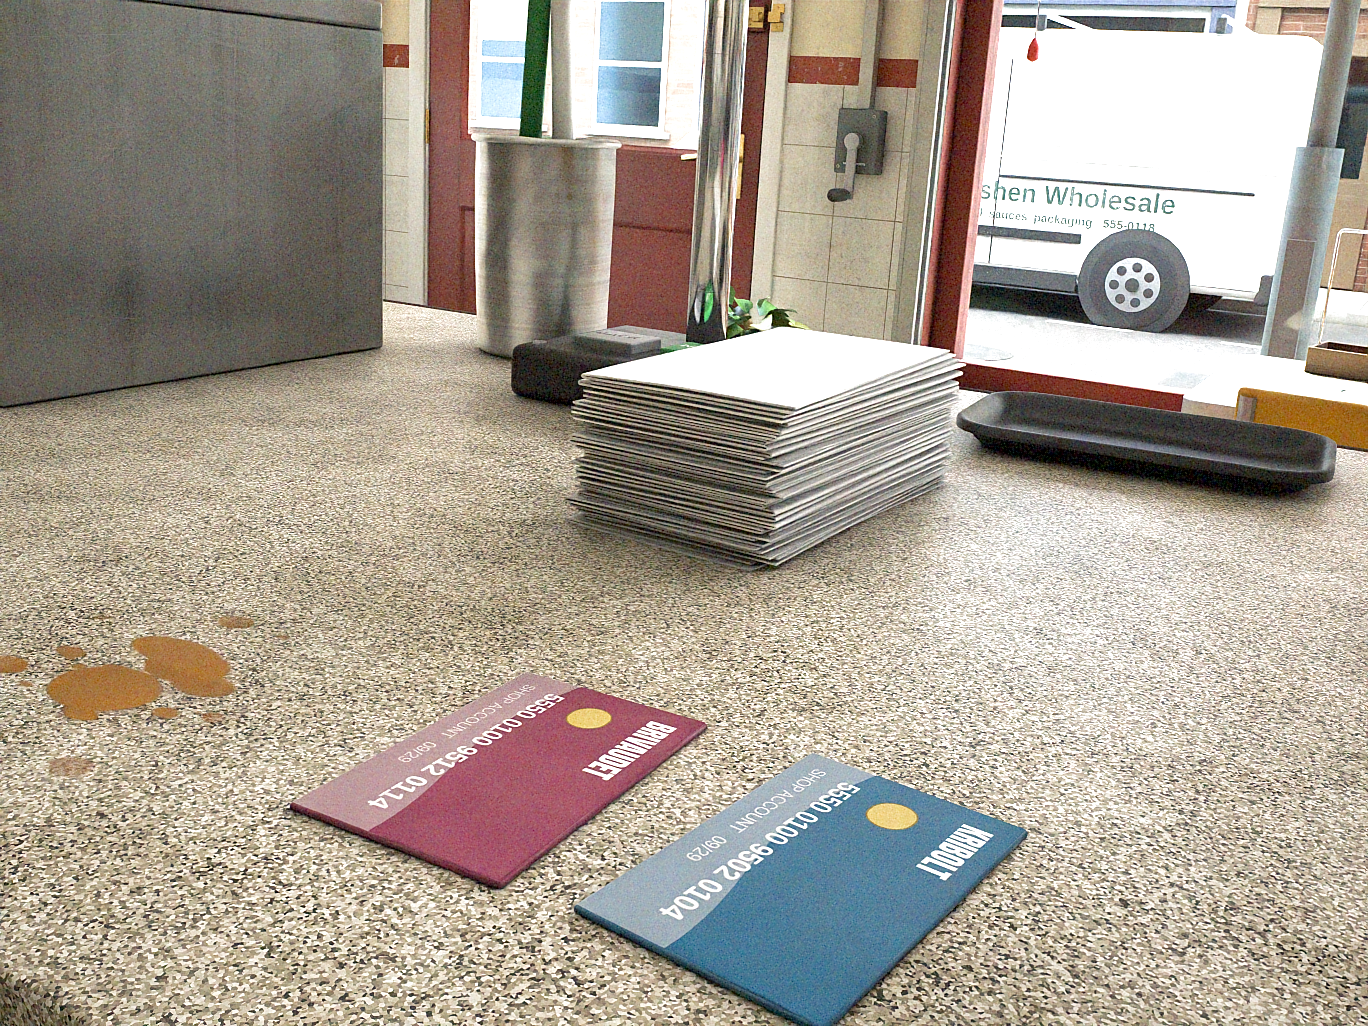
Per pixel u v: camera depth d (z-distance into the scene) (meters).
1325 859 0.280
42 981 0.217
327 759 0.297
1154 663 0.383
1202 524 0.531
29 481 0.493
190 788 0.281
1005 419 0.697
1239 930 0.252
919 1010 0.224
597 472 0.469
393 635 0.370
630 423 0.459
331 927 0.237
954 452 0.628
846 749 0.318
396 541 0.450
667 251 3.294
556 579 0.423
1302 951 0.246
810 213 3.073
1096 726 0.338
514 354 0.685
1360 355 2.250
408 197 3.671
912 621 0.405
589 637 0.377
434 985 0.223
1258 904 0.261
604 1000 0.221
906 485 0.534
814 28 2.975
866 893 0.254
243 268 0.704
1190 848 0.281
